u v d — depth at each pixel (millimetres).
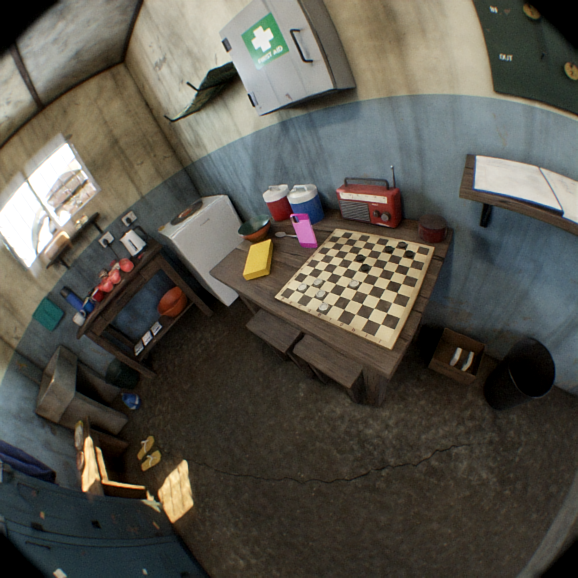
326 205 999
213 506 808
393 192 622
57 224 1009
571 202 151
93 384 1445
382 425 900
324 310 565
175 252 1750
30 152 554
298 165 903
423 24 173
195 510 796
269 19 272
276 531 655
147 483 959
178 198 1746
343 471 808
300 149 819
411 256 581
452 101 319
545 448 373
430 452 712
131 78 881
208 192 1732
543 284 431
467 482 523
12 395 545
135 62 714
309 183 954
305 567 472
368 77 410
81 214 1140
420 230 616
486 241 548
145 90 974
